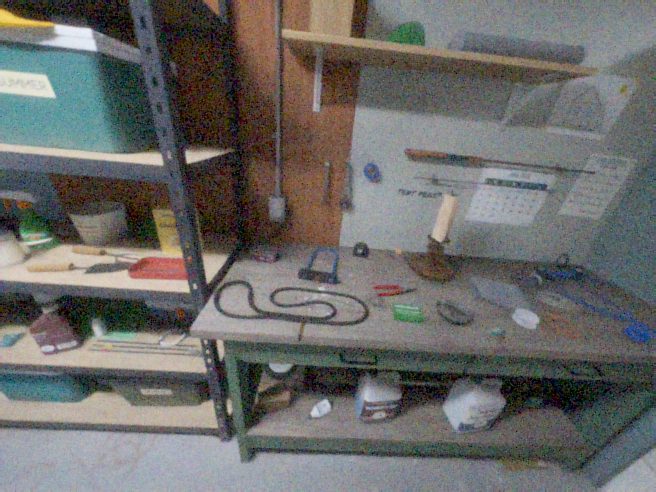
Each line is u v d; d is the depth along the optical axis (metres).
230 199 1.095
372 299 0.848
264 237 1.181
